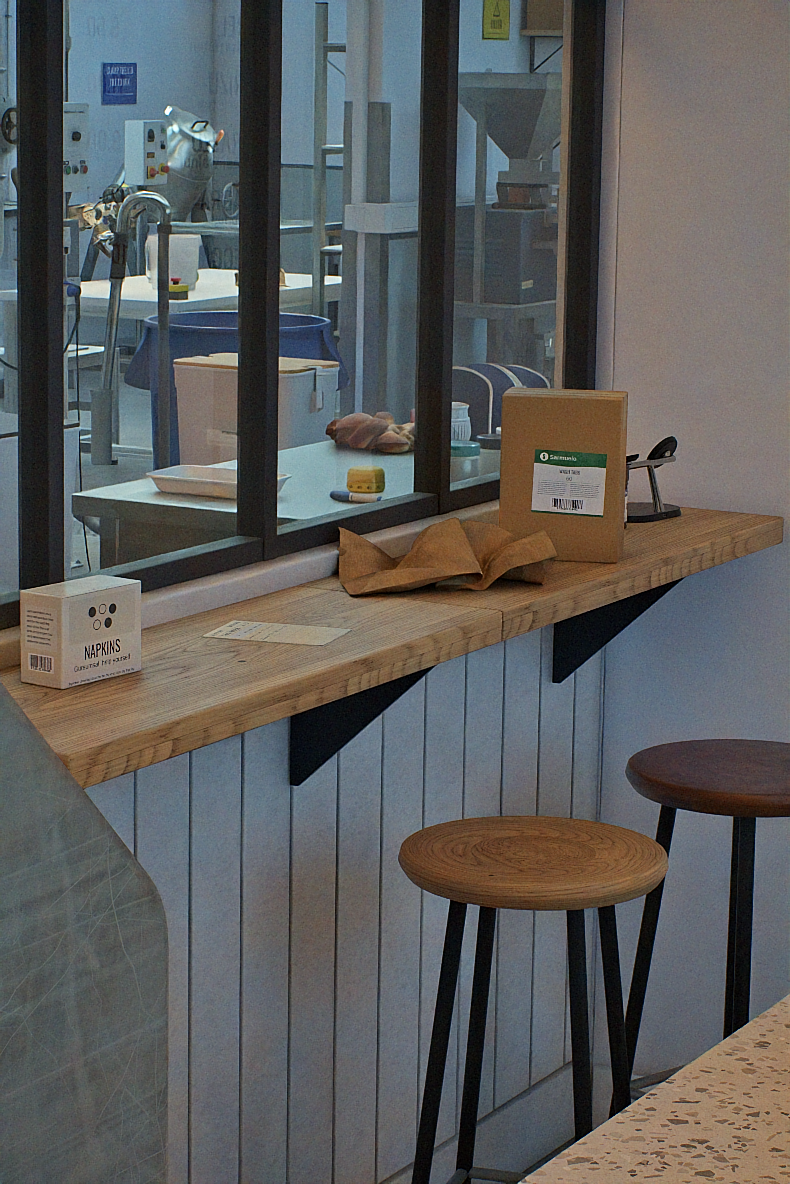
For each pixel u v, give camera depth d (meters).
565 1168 2.156
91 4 15.443
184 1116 3.700
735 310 4.434
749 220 4.401
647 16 4.433
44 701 3.099
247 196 3.710
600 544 3.980
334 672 3.298
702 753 4.140
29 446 3.362
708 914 4.606
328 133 16.188
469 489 4.248
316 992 3.957
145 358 9.946
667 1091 2.320
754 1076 2.356
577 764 4.592
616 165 4.494
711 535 4.228
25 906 0.450
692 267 4.458
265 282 3.716
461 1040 4.344
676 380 4.498
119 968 0.474
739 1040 2.442
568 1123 4.690
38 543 3.376
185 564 3.624
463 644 3.559
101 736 2.948
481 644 3.600
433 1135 3.615
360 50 10.274
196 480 5.547
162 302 9.595
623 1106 3.739
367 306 10.455
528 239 10.437
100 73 15.577
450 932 3.582
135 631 3.242
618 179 4.498
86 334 15.714
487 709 4.306
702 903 4.608
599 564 3.975
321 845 3.928
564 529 3.984
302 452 6.193
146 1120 0.486
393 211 10.365
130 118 15.856
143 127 14.473
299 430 9.106
